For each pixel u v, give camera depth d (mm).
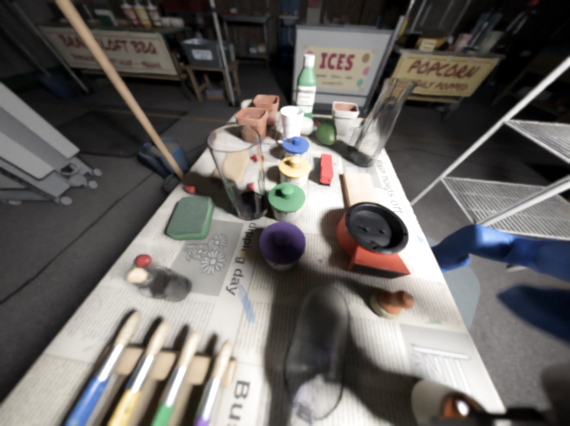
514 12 3221
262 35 3947
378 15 3474
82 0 3284
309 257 300
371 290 267
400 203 391
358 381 201
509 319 844
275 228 275
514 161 1773
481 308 872
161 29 1983
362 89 2146
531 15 3221
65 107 2287
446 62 1819
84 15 2087
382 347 223
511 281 966
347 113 521
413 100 2909
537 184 1539
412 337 230
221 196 388
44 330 760
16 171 972
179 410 179
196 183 413
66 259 967
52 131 1059
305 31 1792
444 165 1686
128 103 713
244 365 207
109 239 1056
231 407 185
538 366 733
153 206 1236
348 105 572
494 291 928
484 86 3597
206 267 283
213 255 297
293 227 277
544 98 2457
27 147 948
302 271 283
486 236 426
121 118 2128
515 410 114
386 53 1962
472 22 3384
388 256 257
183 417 176
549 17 3217
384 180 443
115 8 3903
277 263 238
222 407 185
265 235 266
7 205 1201
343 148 538
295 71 2088
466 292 646
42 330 759
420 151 1843
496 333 805
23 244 1017
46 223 1116
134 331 204
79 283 889
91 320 231
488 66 1801
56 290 864
